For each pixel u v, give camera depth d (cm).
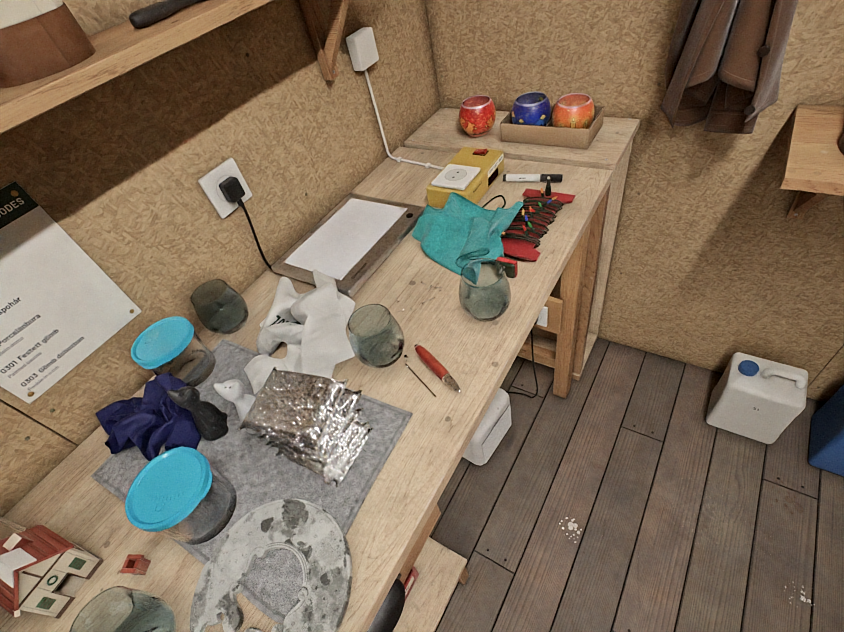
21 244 61.0
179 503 53.4
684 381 158.5
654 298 148.9
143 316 78.4
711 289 135.3
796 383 124.4
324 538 54.9
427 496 57.9
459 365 71.0
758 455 137.4
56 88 45.8
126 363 78.2
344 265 90.3
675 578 120.7
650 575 122.2
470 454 144.8
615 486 139.3
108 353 75.1
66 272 66.4
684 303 144.1
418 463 61.2
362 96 108.7
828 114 88.7
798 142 84.5
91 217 67.3
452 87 132.0
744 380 129.2
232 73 79.5
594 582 123.5
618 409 156.1
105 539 62.6
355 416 55.8
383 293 85.9
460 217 94.3
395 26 111.5
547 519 136.7
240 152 85.2
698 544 124.9
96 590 58.0
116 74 49.8
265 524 57.7
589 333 174.7
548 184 92.2
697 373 159.6
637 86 106.6
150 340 74.9
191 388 64.2
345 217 102.5
